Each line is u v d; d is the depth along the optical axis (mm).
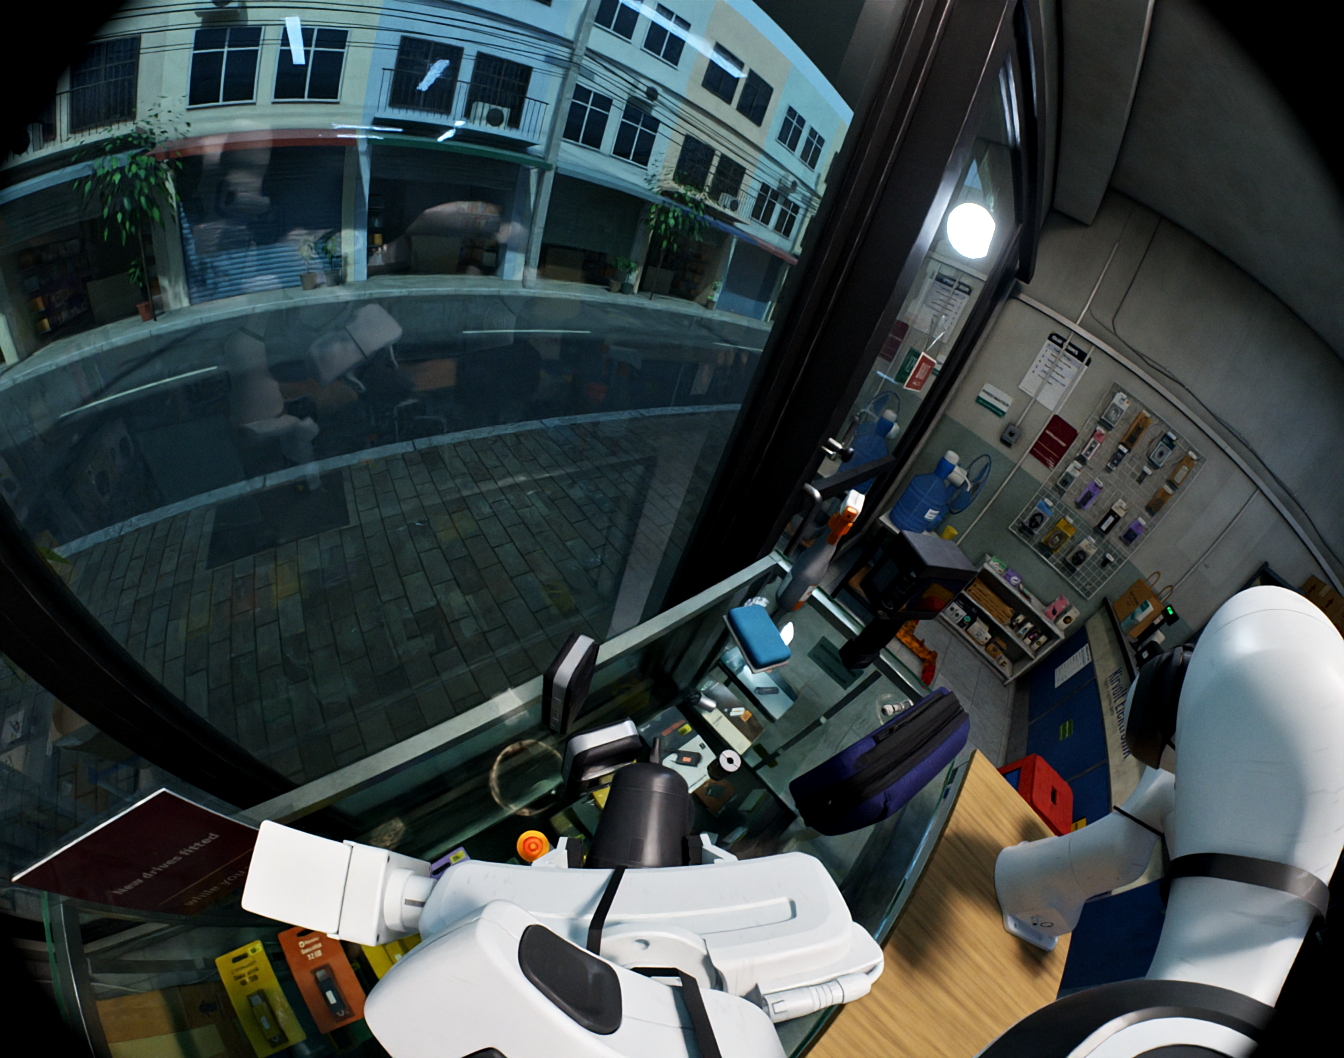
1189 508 1097
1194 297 757
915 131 360
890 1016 245
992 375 1843
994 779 546
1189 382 940
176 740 246
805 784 357
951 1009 241
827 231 495
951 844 439
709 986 103
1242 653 65
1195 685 87
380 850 171
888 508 2656
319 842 151
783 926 118
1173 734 138
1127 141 520
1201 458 986
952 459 1557
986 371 1863
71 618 120
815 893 137
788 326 611
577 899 138
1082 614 1733
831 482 1027
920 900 369
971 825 468
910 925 340
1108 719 1033
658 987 69
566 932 117
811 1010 82
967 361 1840
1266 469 662
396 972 53
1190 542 1119
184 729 257
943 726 354
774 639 540
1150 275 912
